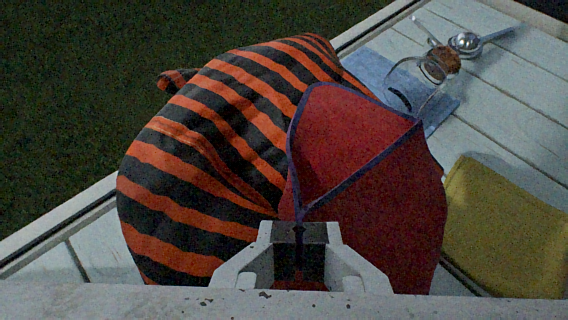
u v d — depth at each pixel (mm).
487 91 467
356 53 507
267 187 190
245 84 196
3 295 77
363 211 153
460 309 70
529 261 325
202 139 169
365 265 96
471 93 464
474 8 586
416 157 174
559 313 68
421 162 175
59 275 321
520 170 391
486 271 320
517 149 409
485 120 436
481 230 344
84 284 81
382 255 148
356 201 153
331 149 182
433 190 169
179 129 169
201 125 172
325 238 111
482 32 545
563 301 72
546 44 528
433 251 163
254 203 180
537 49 520
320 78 207
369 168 165
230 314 70
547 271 317
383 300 73
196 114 176
